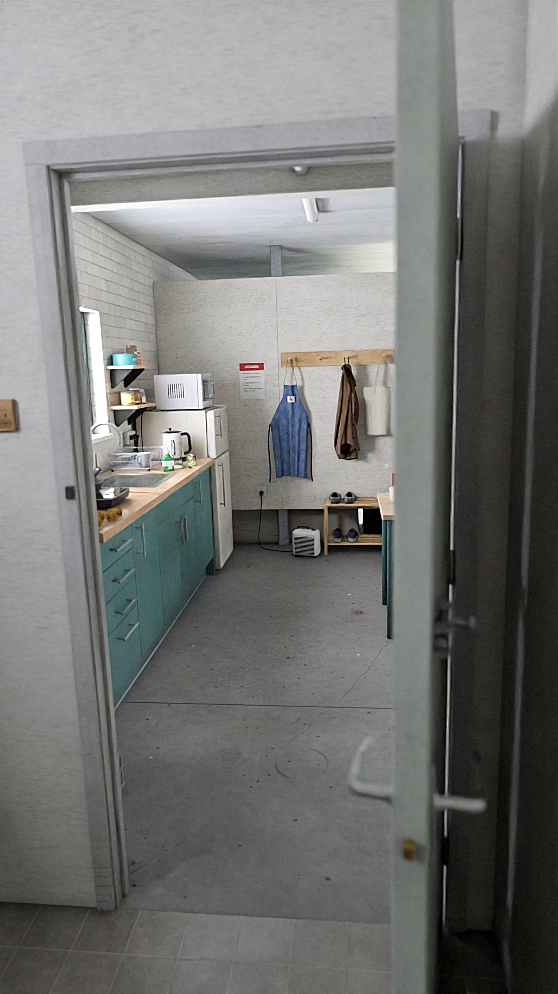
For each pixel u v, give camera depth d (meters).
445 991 1.631
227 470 5.342
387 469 5.581
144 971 1.711
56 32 1.471
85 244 4.070
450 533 1.541
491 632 1.638
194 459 4.477
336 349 5.431
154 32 1.450
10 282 1.591
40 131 1.516
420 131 0.602
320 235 5.006
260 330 5.464
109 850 1.874
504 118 1.412
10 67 1.495
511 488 1.544
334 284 5.332
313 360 5.448
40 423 1.653
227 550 5.308
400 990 0.789
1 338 1.621
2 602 1.762
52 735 1.827
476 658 1.655
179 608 4.238
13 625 1.772
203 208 4.069
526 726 1.433
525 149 1.396
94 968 1.724
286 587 4.704
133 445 4.942
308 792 2.421
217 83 1.457
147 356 5.310
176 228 4.608
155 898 1.954
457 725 1.683
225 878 2.023
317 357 5.440
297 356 5.455
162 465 4.263
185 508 4.158
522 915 1.482
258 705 3.060
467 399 1.521
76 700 1.797
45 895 1.935
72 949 1.783
